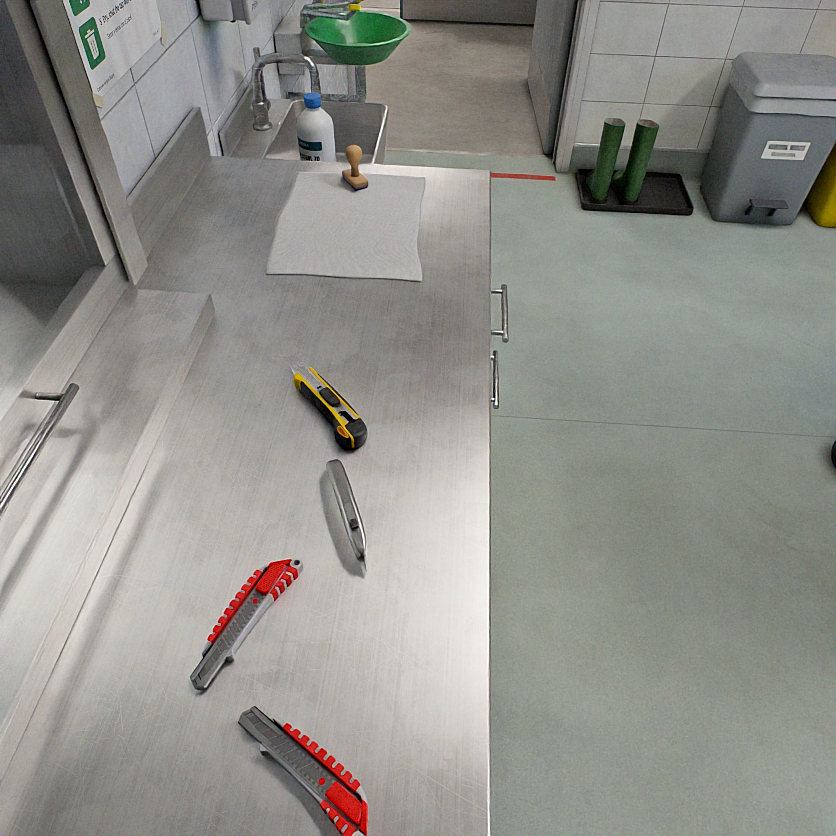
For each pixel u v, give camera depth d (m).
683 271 2.775
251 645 0.689
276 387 0.948
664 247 2.897
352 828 0.566
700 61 2.951
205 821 0.581
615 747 1.500
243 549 0.766
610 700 1.571
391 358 0.994
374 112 1.781
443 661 0.681
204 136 1.379
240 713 0.643
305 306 1.075
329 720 0.640
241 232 1.220
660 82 3.023
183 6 1.281
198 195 1.308
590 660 1.635
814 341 2.482
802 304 2.636
